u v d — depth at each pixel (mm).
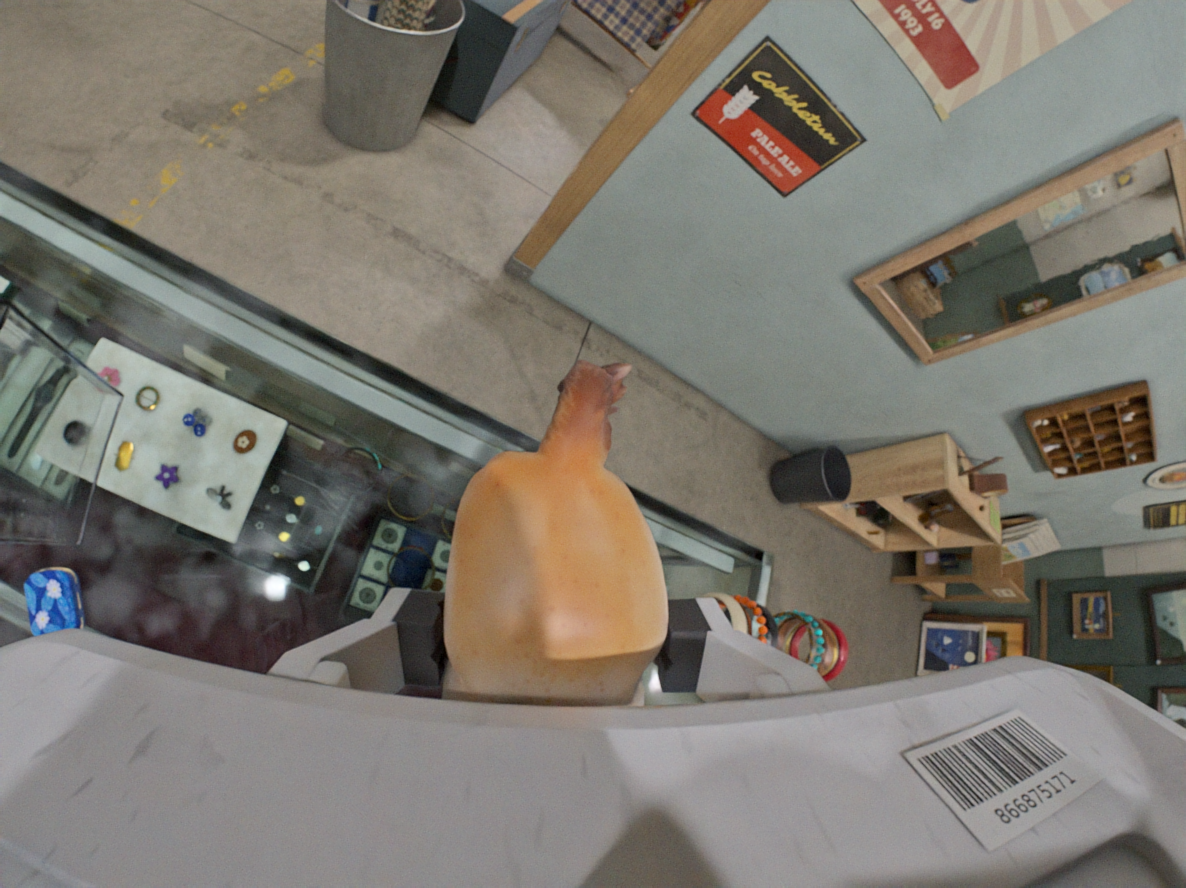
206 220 1161
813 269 1250
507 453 108
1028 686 55
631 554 94
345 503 758
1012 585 2007
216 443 509
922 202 929
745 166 1034
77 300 591
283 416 762
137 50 1072
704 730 55
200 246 1142
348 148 1456
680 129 998
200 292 381
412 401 477
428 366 1451
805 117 864
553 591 84
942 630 2626
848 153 900
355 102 1263
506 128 1853
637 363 1898
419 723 53
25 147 849
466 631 84
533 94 1995
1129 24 397
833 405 1814
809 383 1741
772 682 74
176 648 581
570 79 2167
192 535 617
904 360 1435
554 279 1659
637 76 2501
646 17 1981
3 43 781
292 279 1278
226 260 1179
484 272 1633
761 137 947
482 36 1373
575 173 1204
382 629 86
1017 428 1492
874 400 1689
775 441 2241
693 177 1113
